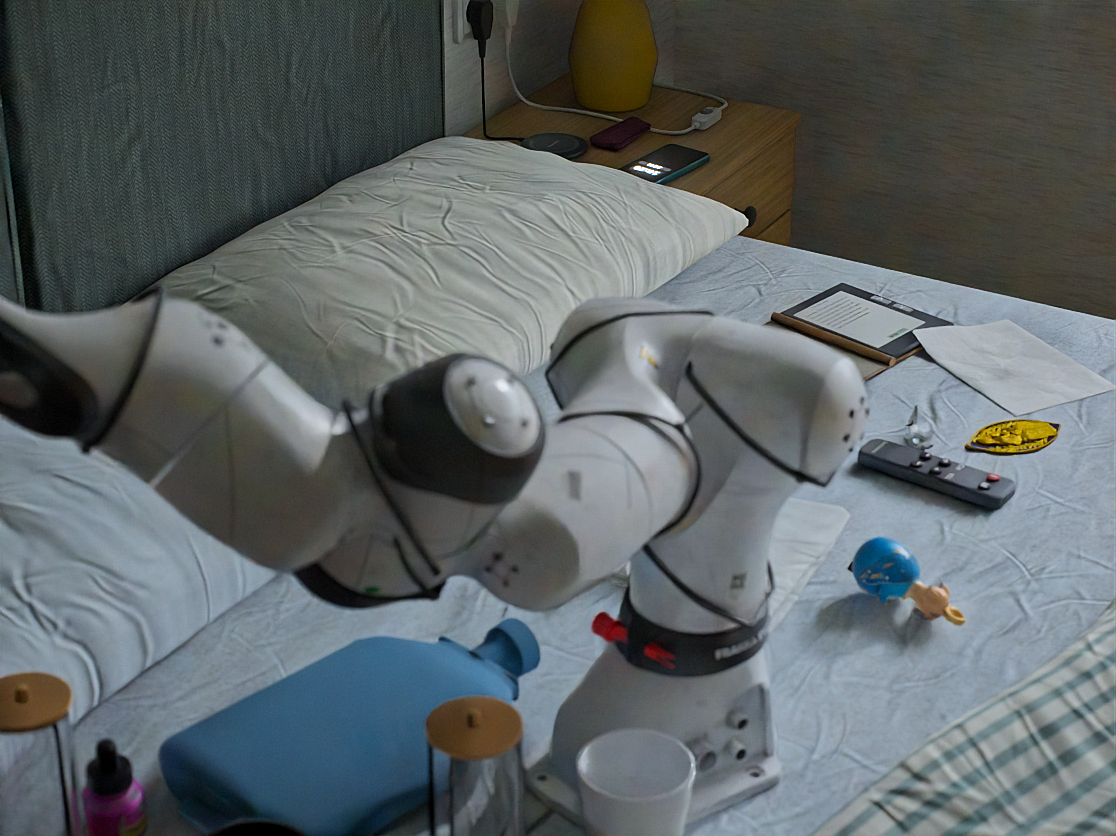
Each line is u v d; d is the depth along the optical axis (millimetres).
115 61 2380
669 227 2593
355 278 2381
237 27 2552
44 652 1797
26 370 1294
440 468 1373
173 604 1904
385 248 2429
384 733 1774
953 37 3516
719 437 1650
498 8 3186
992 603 2043
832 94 3665
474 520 1418
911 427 2333
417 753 1757
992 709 1709
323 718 1792
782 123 3231
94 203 2409
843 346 2501
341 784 1719
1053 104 3477
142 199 2476
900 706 1899
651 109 3280
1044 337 2542
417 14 2892
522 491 1472
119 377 1318
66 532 1903
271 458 1345
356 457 1382
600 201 2578
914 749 1681
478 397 1385
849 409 1632
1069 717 1721
